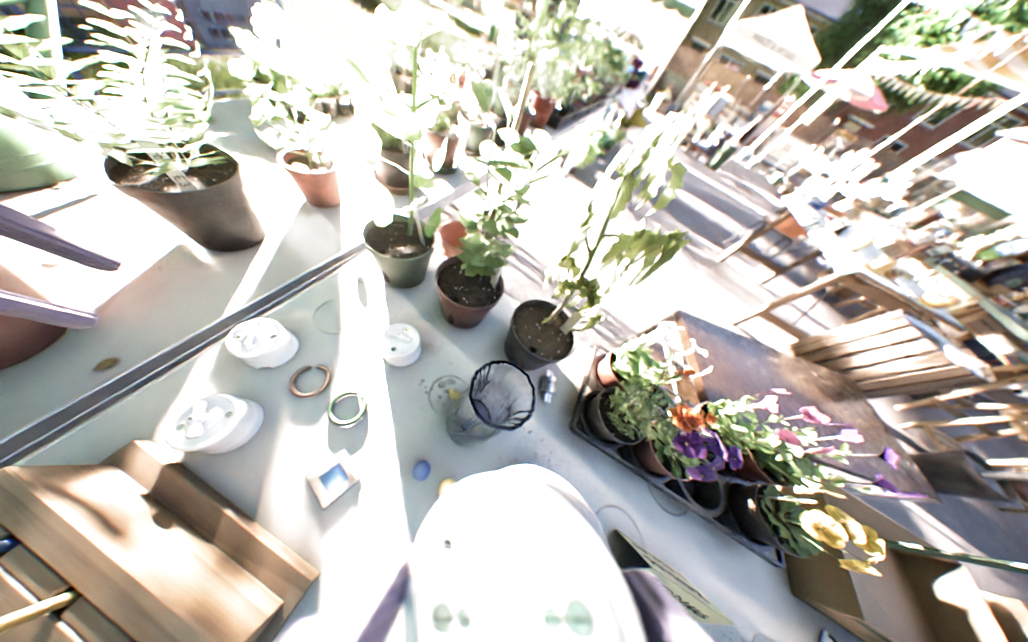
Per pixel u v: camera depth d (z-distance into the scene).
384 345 0.364
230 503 0.259
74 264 0.342
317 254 0.465
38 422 0.255
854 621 0.324
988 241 5.673
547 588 0.061
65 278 0.331
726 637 0.321
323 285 0.434
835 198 8.901
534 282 1.642
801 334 1.865
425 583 0.072
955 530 1.493
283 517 0.267
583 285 0.258
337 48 0.224
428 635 0.066
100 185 0.414
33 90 0.209
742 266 2.835
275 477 0.283
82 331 0.305
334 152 0.454
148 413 0.282
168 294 0.355
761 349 1.186
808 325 2.476
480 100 0.199
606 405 0.375
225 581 0.206
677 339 1.744
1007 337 2.780
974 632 0.371
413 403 0.369
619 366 0.390
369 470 0.311
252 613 0.196
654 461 0.345
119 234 0.382
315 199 0.510
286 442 0.303
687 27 7.621
